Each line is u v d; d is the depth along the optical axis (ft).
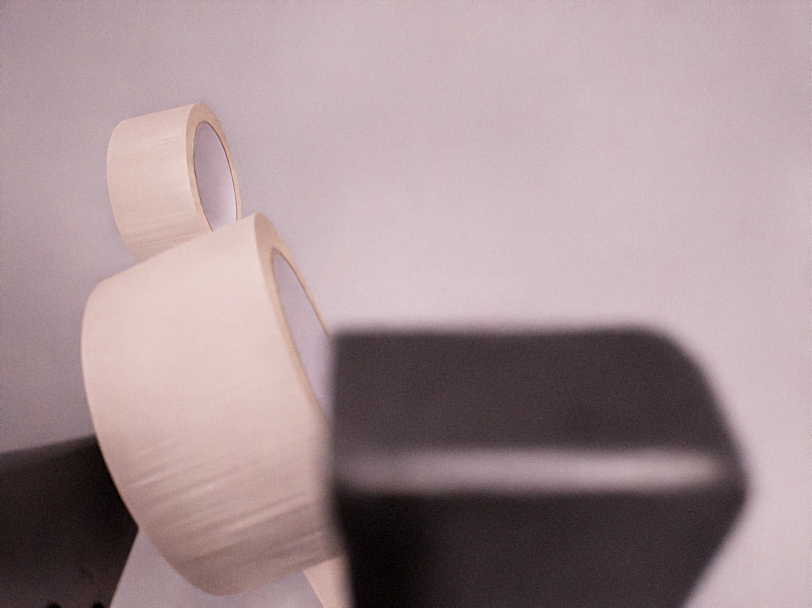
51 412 1.171
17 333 1.215
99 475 0.386
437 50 1.290
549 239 1.179
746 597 1.006
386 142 1.248
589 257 1.166
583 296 1.150
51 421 1.167
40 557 0.318
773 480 1.048
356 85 1.283
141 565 1.093
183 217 0.980
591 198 1.192
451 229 1.197
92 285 1.225
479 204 1.204
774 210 1.161
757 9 1.267
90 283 1.227
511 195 1.204
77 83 1.344
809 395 1.077
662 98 1.230
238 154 1.266
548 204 1.195
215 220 1.191
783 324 1.110
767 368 1.094
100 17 1.384
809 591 0.997
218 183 1.199
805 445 1.057
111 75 1.340
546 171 1.210
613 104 1.234
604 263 1.161
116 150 0.973
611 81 1.246
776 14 1.262
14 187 1.294
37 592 0.313
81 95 1.335
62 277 1.235
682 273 1.146
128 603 1.078
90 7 1.395
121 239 1.243
